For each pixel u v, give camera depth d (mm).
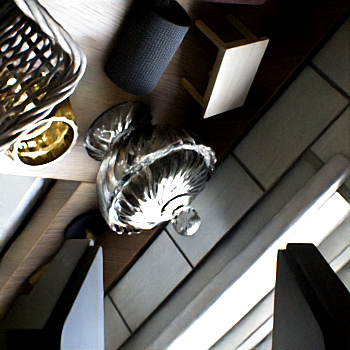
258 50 567
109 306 794
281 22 646
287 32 640
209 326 736
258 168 660
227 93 595
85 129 595
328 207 637
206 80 664
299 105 634
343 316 73
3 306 790
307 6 627
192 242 712
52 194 703
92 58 520
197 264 705
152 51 508
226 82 577
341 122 601
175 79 625
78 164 636
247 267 642
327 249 757
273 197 658
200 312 677
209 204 700
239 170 677
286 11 643
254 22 633
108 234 793
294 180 643
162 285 737
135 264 770
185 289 727
